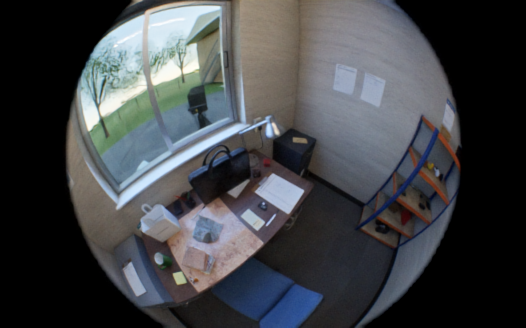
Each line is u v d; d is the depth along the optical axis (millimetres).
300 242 1138
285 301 358
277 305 362
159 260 353
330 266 846
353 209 1360
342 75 898
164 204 690
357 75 791
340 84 964
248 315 308
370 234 947
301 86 1287
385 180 968
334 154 1405
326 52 869
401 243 551
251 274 602
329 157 1478
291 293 409
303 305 229
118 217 345
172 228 535
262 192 850
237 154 747
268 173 984
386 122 773
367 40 500
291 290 448
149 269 318
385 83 614
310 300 238
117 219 333
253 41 664
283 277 582
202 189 673
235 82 847
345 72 859
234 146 1032
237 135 1003
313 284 716
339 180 1503
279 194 835
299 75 1226
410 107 491
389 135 792
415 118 479
